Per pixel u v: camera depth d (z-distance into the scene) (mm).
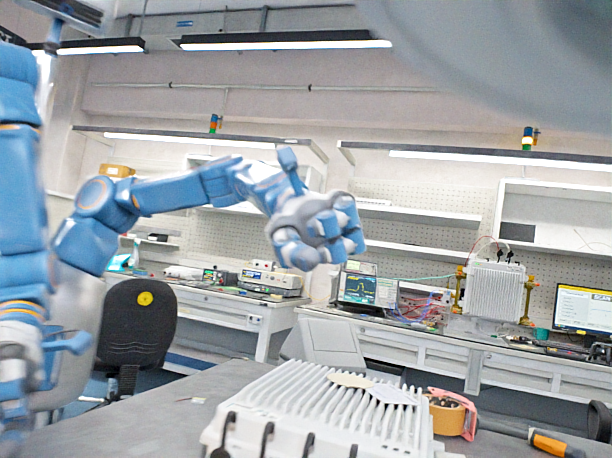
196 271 3615
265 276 3307
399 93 3466
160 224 4158
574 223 3069
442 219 3184
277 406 620
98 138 4256
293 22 3409
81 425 660
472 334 2665
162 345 2509
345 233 448
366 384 770
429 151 2927
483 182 3335
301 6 3431
